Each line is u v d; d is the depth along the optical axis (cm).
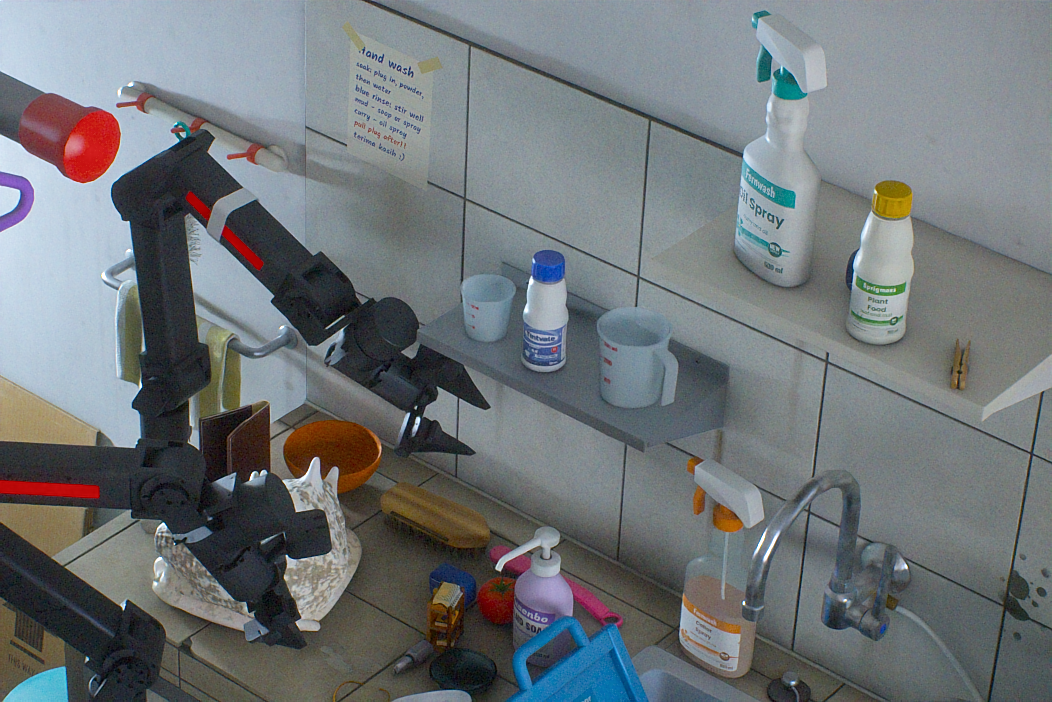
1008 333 267.4
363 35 324.5
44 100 120.1
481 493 345.0
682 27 294.1
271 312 358.4
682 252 277.4
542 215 318.2
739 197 273.9
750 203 271.5
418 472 348.6
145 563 331.3
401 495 337.5
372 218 337.1
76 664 339.9
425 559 334.0
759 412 309.3
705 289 273.1
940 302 271.6
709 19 291.3
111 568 330.2
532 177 316.7
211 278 363.5
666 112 300.6
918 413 294.5
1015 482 290.0
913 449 297.1
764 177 268.1
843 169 288.2
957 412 291.0
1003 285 274.6
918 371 261.4
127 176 327.1
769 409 308.1
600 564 334.5
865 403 298.7
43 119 119.5
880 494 302.8
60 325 389.8
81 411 395.4
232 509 288.1
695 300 308.4
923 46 275.2
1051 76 267.1
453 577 323.9
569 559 335.1
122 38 354.5
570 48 305.6
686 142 299.5
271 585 295.2
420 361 320.8
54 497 286.9
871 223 259.3
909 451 297.6
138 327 366.4
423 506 335.9
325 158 338.0
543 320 306.8
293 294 322.0
